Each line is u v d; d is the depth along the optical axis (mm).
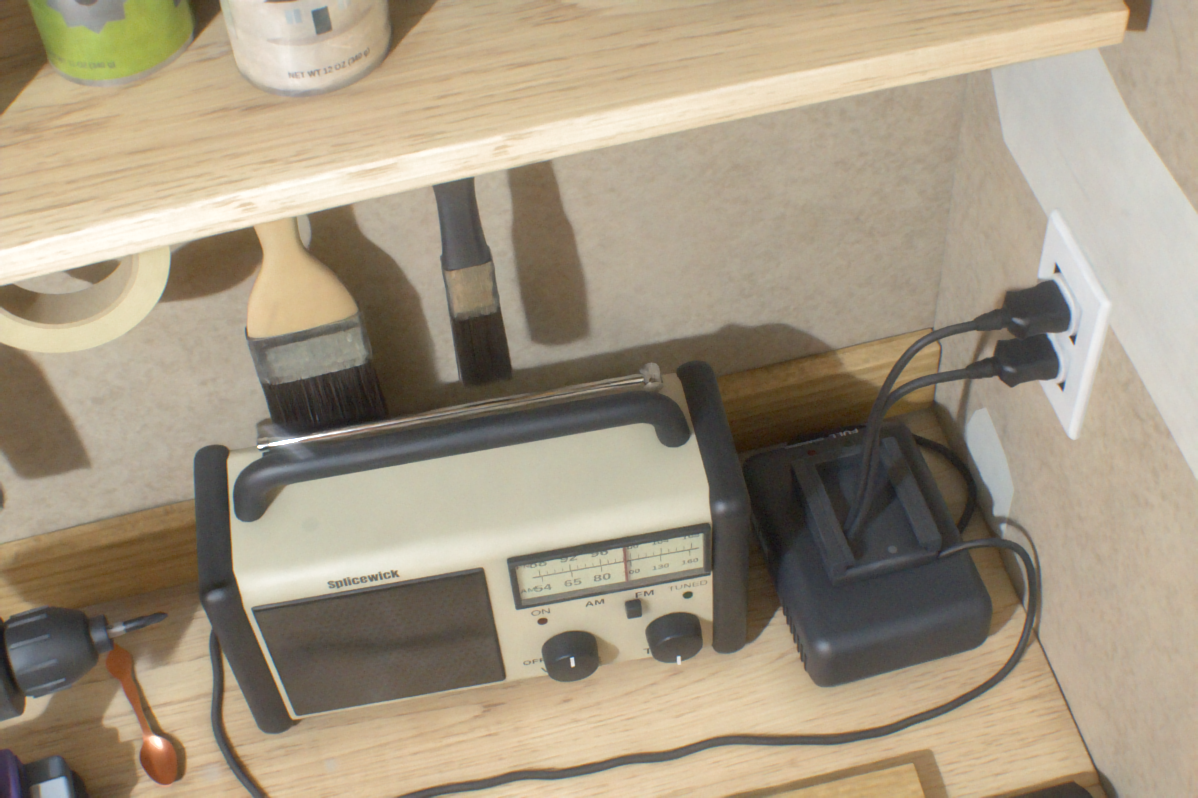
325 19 663
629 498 944
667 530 944
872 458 970
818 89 690
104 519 1084
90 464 1040
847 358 1124
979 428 1087
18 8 742
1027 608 1036
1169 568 840
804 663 1030
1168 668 867
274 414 978
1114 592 920
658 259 1024
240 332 985
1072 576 980
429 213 950
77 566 1081
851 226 1043
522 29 707
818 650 1003
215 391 1018
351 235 948
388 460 928
